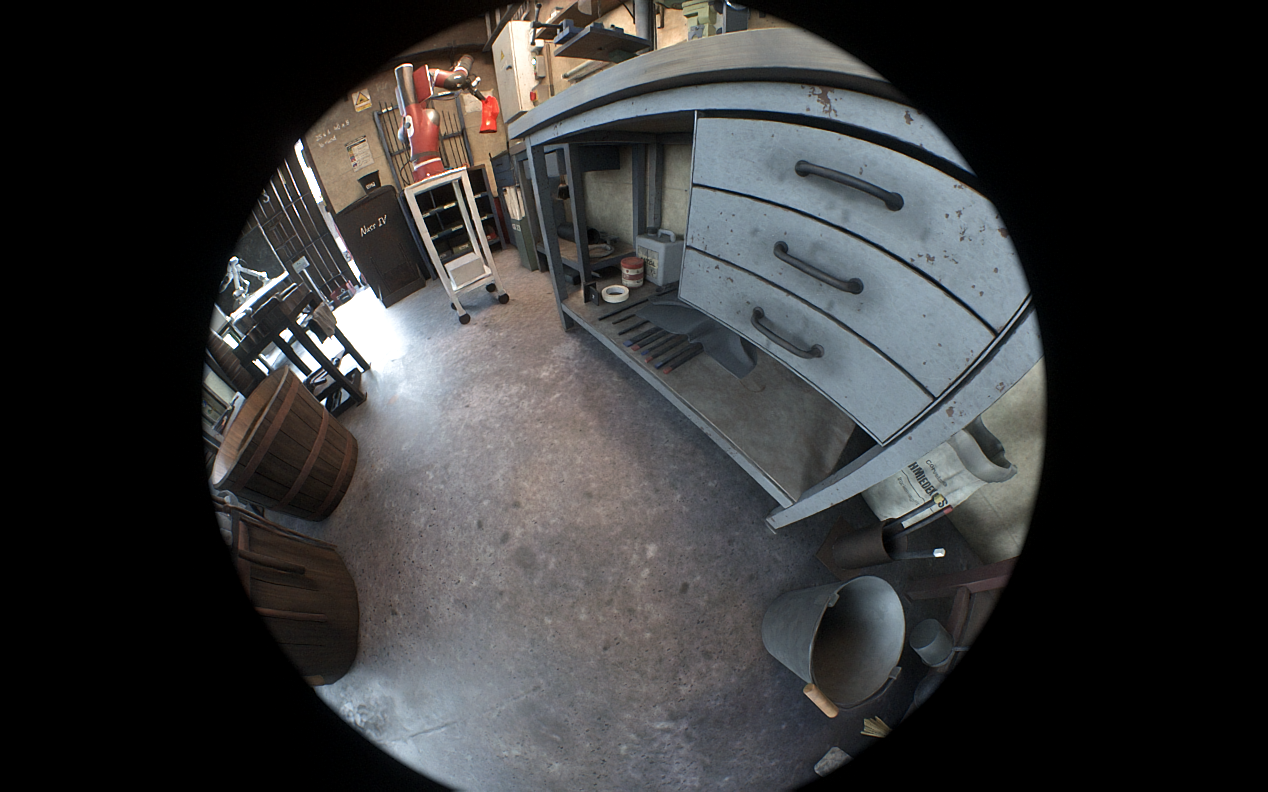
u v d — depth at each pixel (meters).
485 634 0.441
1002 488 0.265
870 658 0.222
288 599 0.197
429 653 0.378
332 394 0.963
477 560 0.561
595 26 0.204
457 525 0.617
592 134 0.570
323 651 0.211
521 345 1.096
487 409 0.877
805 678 0.231
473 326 1.233
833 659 0.293
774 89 0.120
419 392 0.948
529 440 0.795
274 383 0.467
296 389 0.461
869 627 0.278
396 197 1.222
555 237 0.799
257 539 0.201
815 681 0.199
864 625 0.293
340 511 0.591
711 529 0.613
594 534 0.618
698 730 0.290
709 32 0.106
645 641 0.449
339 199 0.965
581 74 0.643
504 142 1.587
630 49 0.291
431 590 0.492
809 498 0.435
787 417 0.627
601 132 0.578
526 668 0.397
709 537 0.600
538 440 0.795
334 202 0.946
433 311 1.414
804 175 0.174
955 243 0.088
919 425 0.199
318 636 0.223
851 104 0.081
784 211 0.224
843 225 0.179
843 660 0.271
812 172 0.148
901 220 0.124
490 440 0.796
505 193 1.243
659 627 0.469
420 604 0.461
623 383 0.933
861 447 0.722
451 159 1.424
